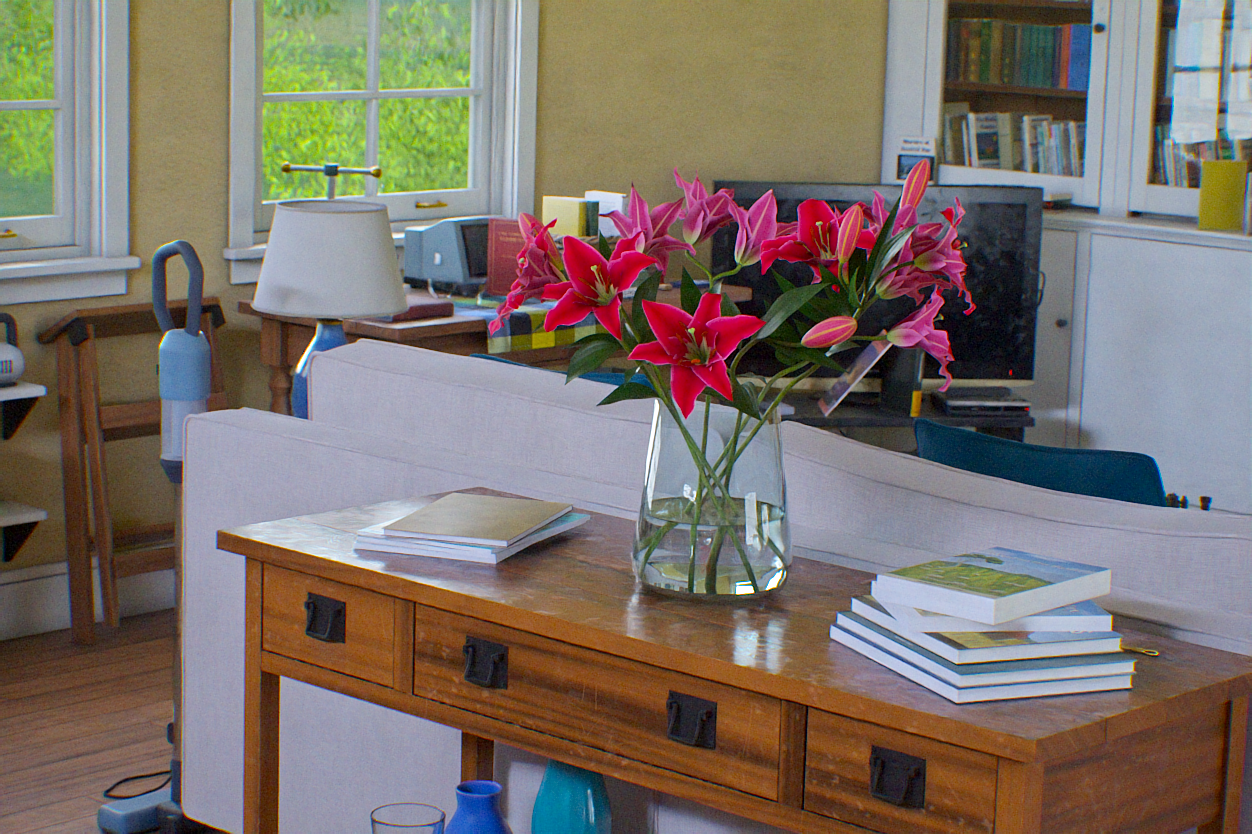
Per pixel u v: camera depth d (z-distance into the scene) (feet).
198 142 22.600
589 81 25.795
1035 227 26.035
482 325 21.951
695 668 11.644
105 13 21.711
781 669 11.427
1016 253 26.051
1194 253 26.326
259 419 16.512
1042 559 11.912
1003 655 11.161
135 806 17.336
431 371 15.965
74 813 17.694
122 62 21.884
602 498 14.580
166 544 22.884
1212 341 26.295
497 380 15.703
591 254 12.141
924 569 11.656
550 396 15.365
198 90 22.529
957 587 11.353
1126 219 27.013
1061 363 27.437
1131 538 12.919
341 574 13.085
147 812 17.312
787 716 11.455
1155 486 13.646
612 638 11.948
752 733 11.601
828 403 25.548
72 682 20.683
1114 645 11.352
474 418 15.602
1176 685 11.370
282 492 16.116
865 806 11.236
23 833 17.283
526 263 12.209
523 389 15.525
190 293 16.810
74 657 21.375
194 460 16.644
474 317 21.985
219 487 16.499
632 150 26.343
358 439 15.976
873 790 11.119
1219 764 11.781
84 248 22.046
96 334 21.957
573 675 12.268
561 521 13.766
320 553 13.247
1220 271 26.163
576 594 12.595
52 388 21.882
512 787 15.094
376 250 18.009
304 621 13.451
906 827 11.106
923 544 13.671
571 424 15.135
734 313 12.197
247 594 13.710
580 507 14.582
